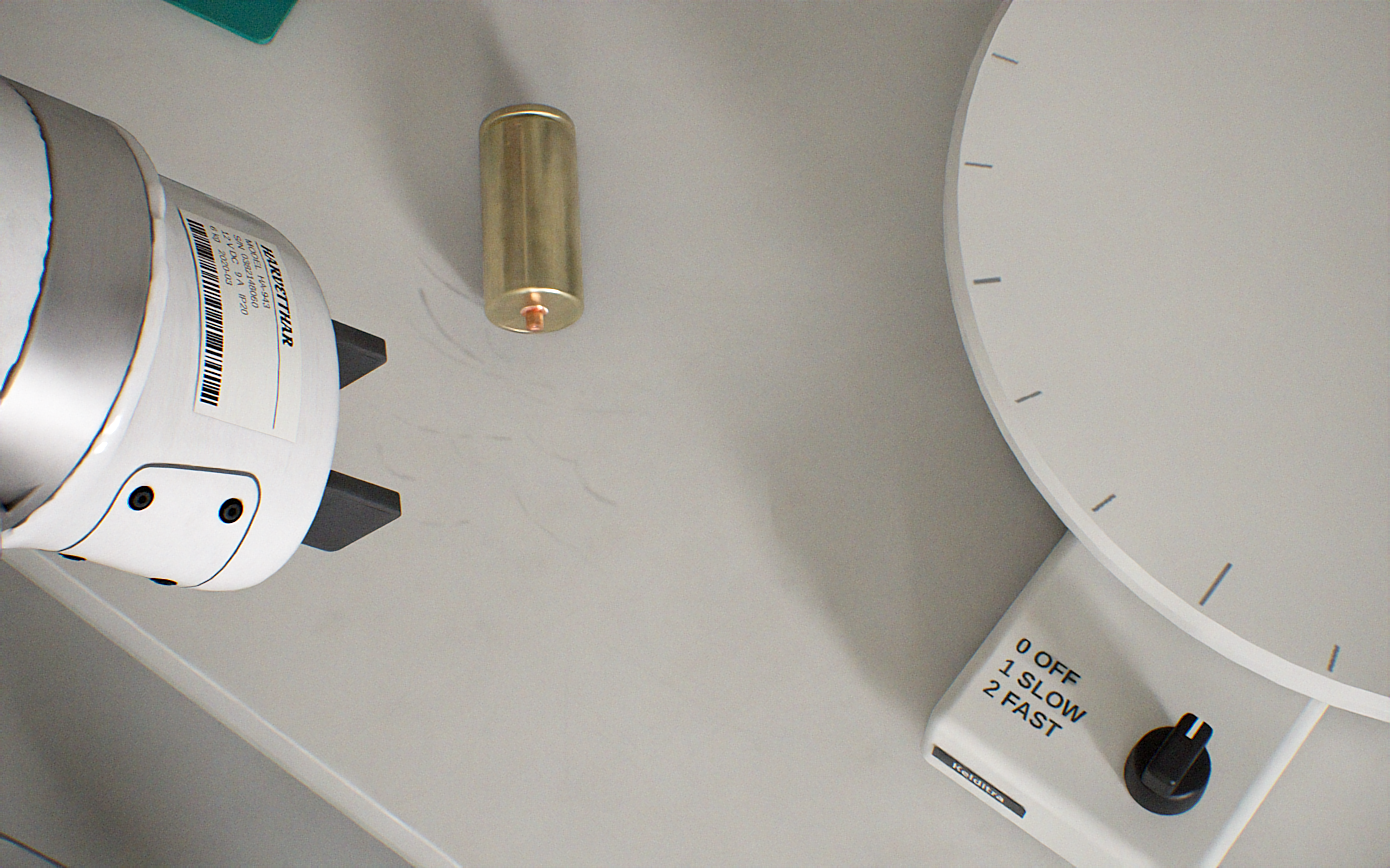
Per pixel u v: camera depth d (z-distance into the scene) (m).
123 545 0.539
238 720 0.892
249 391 0.545
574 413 0.922
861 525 0.912
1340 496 0.866
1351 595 0.853
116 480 0.527
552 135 0.930
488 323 0.933
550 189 0.922
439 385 0.923
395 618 0.891
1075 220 0.898
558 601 0.897
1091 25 0.926
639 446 0.919
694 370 0.930
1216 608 0.849
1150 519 0.859
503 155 0.927
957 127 0.910
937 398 0.931
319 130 0.957
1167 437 0.870
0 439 0.506
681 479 0.915
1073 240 0.895
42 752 1.421
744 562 0.905
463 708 0.881
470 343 0.929
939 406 0.930
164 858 1.403
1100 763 0.847
